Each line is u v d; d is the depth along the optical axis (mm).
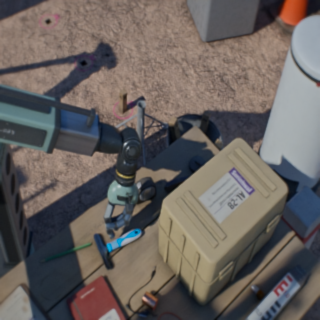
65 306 1403
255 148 2782
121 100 2789
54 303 1405
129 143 1327
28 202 2497
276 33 3308
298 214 1840
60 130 1241
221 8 3050
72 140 1271
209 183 1388
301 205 1860
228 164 1427
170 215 1331
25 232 2003
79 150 1300
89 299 1403
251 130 2849
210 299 1428
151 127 2809
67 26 3199
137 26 3245
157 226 1558
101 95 2909
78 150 1300
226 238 1300
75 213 2484
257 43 3242
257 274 1501
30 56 3035
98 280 1435
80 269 1465
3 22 3177
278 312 1414
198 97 2955
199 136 1760
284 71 2325
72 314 1390
